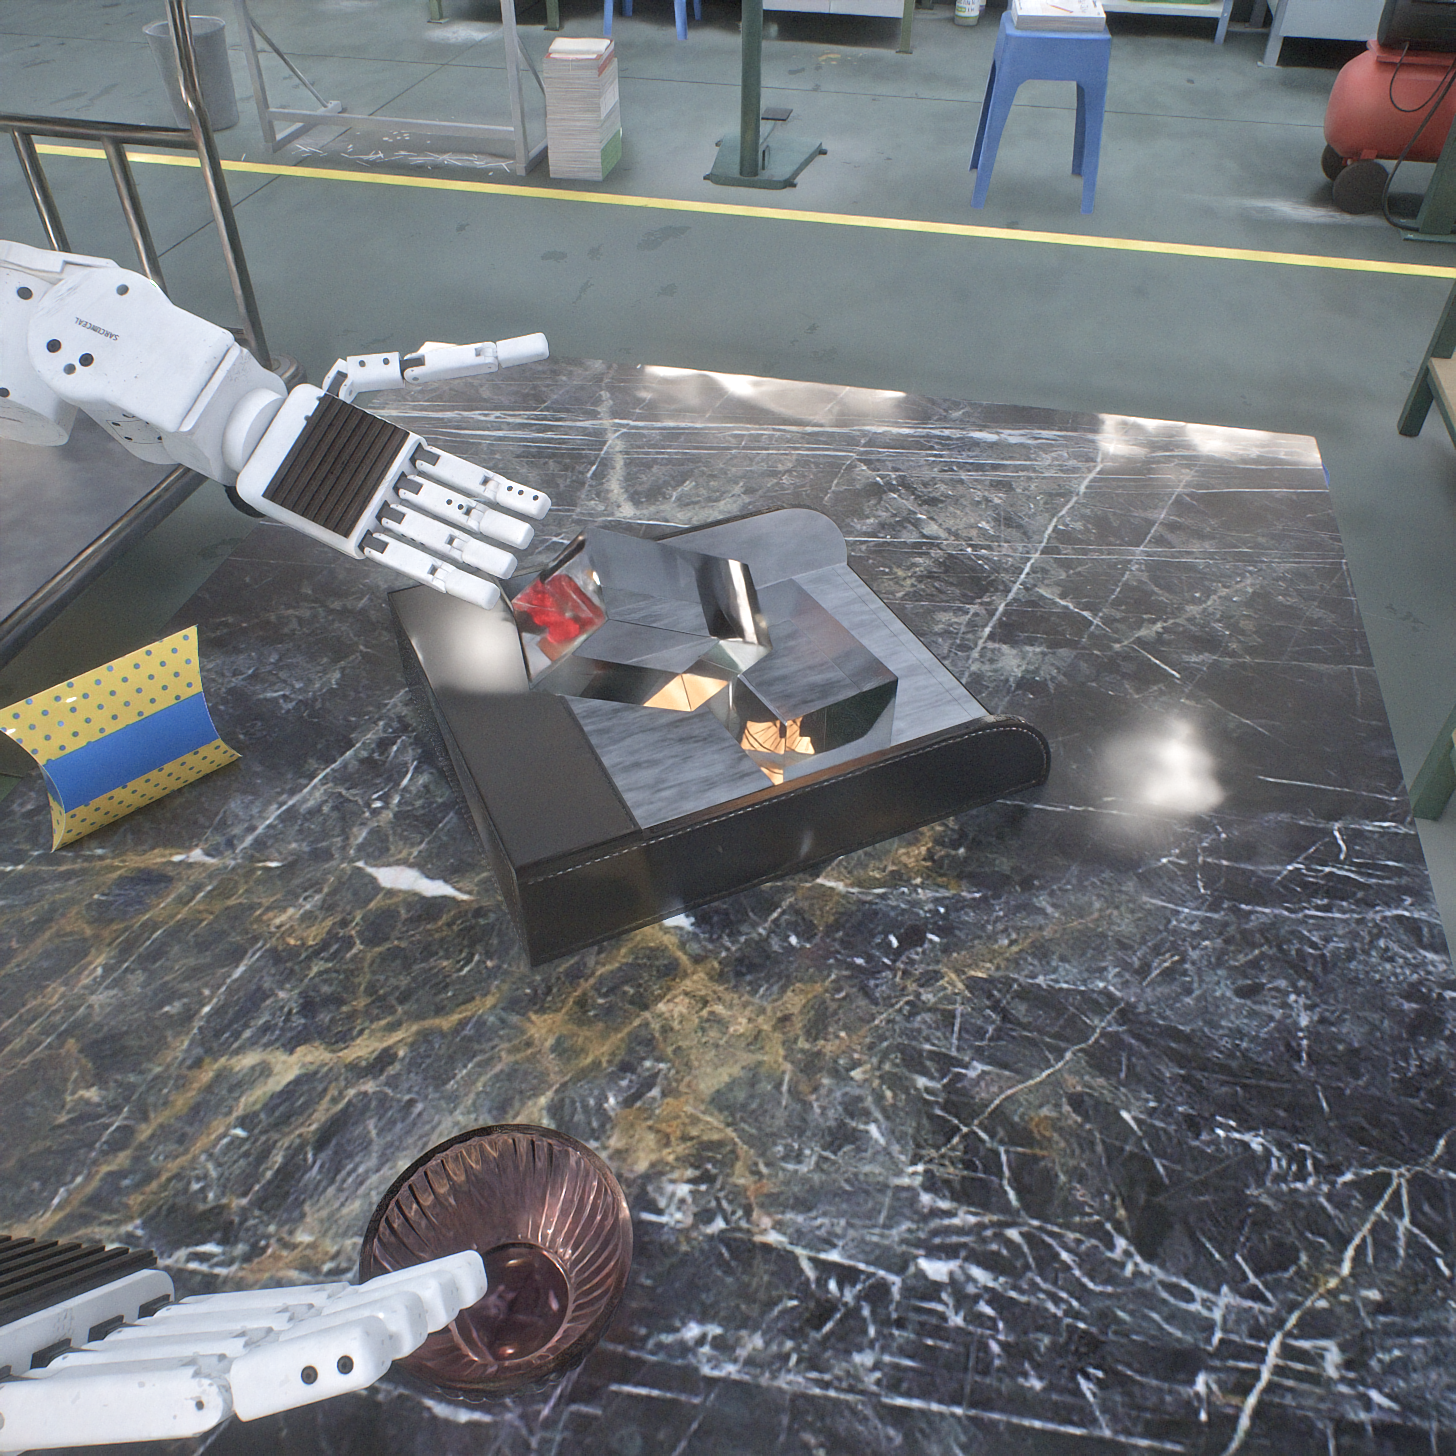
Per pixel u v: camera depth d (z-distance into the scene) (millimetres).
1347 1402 508
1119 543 977
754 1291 540
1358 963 673
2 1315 277
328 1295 312
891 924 692
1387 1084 618
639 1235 559
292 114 3972
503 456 1073
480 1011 648
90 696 689
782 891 709
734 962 672
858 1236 559
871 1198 572
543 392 1162
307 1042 633
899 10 4951
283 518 720
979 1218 565
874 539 980
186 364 685
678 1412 504
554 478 1046
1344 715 825
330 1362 249
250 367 709
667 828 650
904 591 928
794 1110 606
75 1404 254
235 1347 272
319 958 673
